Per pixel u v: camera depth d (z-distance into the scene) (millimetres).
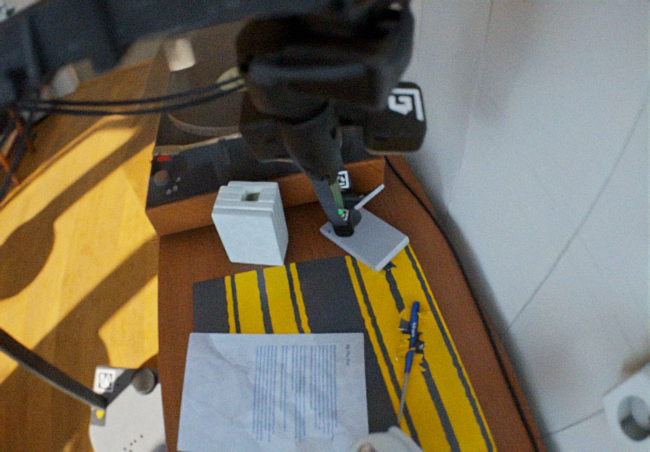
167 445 343
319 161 295
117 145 1731
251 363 410
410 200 562
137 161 1630
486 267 474
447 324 433
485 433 344
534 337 379
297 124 253
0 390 886
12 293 1161
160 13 119
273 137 272
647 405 167
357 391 386
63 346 1033
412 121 270
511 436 338
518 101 330
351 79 179
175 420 363
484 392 375
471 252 510
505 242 416
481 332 423
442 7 412
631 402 200
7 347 474
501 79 347
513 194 380
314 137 264
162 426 754
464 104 437
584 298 287
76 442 823
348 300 460
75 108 2074
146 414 770
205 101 280
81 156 1705
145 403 789
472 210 484
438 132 531
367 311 449
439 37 446
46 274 1226
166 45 1445
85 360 1007
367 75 174
